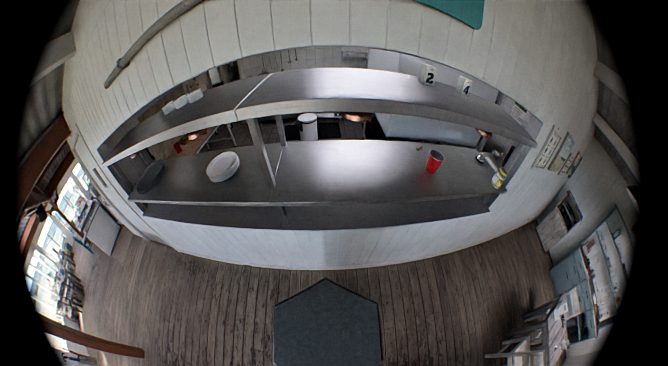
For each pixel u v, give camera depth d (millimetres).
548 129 336
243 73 3219
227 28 261
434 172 811
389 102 405
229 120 425
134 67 208
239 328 1181
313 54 3070
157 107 1516
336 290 570
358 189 756
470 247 1630
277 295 1456
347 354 407
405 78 618
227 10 222
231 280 1520
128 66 188
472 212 909
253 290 1469
